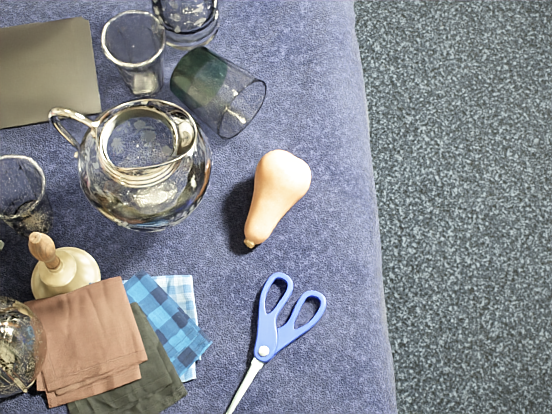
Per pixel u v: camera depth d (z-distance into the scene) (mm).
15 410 1075
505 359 1758
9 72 1222
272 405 1082
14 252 1144
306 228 1159
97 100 1214
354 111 1229
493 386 1739
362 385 1093
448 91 1956
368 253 1158
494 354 1761
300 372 1097
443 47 1993
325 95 1222
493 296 1801
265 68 1236
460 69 1975
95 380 1079
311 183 1180
